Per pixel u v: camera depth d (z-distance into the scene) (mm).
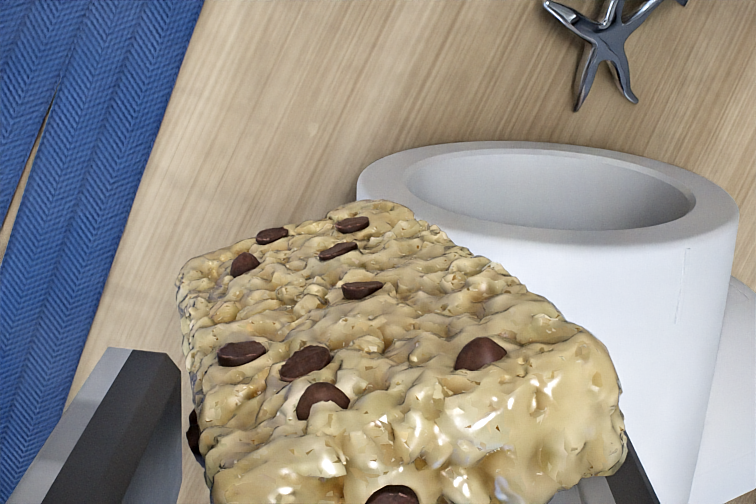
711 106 276
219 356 111
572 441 89
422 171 227
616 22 242
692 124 276
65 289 221
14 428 227
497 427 87
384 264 131
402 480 86
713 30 268
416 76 238
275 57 224
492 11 240
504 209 247
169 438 108
